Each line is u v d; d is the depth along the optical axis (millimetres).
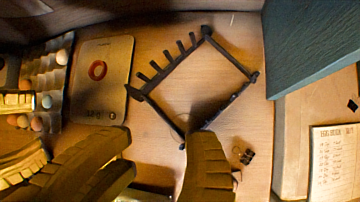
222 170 90
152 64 324
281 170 409
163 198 368
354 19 97
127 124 429
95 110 418
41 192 60
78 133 438
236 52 421
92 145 111
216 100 418
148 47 437
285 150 402
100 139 120
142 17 444
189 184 82
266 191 399
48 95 411
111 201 120
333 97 399
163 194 414
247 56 419
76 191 84
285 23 263
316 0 150
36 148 158
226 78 419
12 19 340
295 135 401
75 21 411
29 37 422
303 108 403
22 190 59
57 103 437
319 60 172
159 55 433
